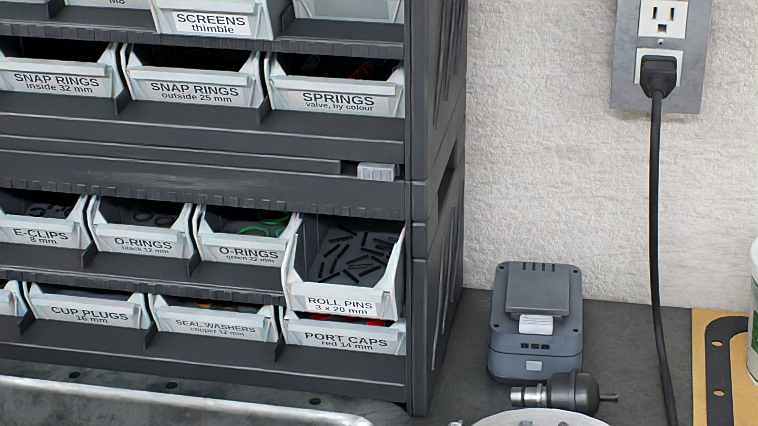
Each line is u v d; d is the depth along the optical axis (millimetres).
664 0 983
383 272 1010
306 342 1051
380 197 935
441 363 1085
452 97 1015
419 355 993
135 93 975
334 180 936
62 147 968
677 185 1106
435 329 1024
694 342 1101
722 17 1031
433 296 1001
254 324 1034
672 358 1087
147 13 938
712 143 1082
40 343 1066
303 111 957
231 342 1063
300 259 983
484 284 1189
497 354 1044
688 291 1151
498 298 1079
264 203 955
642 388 1051
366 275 1007
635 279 1156
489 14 1067
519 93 1095
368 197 937
